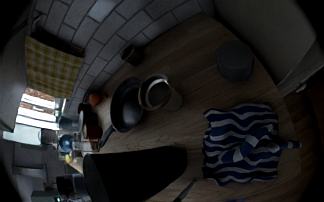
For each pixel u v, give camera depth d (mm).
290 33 59
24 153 965
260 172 116
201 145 216
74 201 1297
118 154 135
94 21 244
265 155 116
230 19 233
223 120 181
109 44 364
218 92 220
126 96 407
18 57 120
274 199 329
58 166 1798
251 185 121
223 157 152
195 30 294
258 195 474
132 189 92
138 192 96
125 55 409
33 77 237
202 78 251
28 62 169
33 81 255
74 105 696
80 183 176
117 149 381
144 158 150
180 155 223
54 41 223
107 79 564
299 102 440
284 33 73
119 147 376
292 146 71
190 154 224
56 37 215
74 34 251
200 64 261
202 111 234
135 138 335
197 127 232
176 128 262
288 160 86
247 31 193
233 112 180
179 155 220
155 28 352
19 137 485
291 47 74
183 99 269
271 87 144
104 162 99
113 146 402
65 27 204
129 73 445
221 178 157
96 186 120
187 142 236
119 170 101
